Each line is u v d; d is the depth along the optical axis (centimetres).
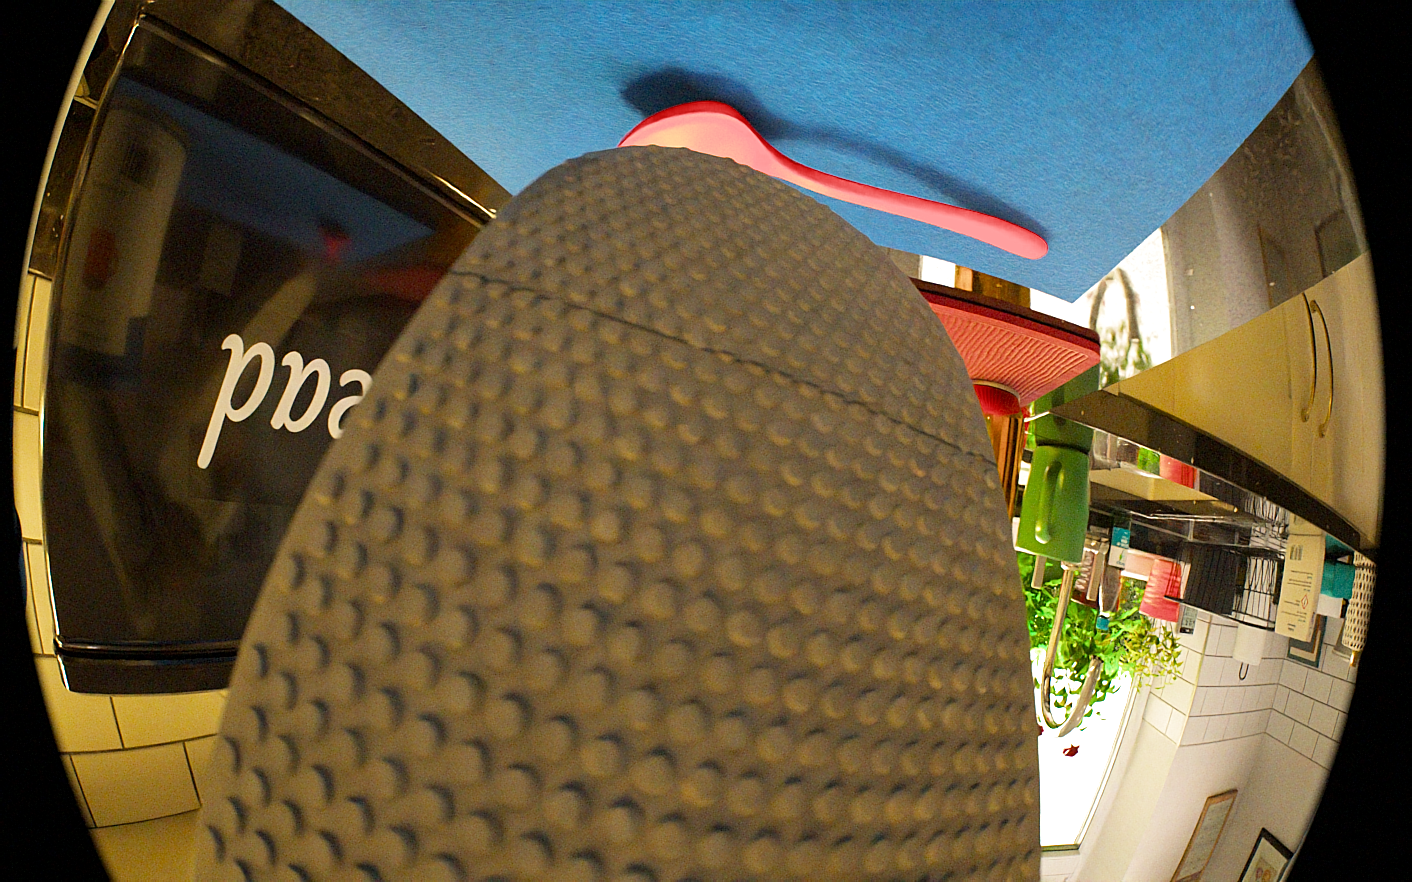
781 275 7.0
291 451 14.2
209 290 8.9
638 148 8.1
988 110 7.5
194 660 8.1
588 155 7.4
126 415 5.3
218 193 8.3
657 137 11.8
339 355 16.2
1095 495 57.4
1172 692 58.7
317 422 15.5
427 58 9.7
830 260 8.0
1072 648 78.3
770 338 6.0
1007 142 8.1
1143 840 47.5
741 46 8.8
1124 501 54.7
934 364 7.3
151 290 5.9
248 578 11.8
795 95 9.9
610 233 6.4
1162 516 47.2
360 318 17.0
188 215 7.1
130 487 5.6
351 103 11.8
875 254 8.8
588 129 13.3
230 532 10.9
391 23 8.0
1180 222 6.1
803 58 8.6
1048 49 5.1
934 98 8.1
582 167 7.3
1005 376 22.7
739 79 9.9
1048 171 8.1
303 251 13.2
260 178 10.1
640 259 6.2
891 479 5.3
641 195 7.1
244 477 11.7
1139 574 77.3
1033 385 22.0
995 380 24.0
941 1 5.6
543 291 5.3
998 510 5.8
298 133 11.3
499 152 15.3
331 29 7.4
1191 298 7.9
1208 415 21.2
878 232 14.8
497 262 5.2
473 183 19.0
